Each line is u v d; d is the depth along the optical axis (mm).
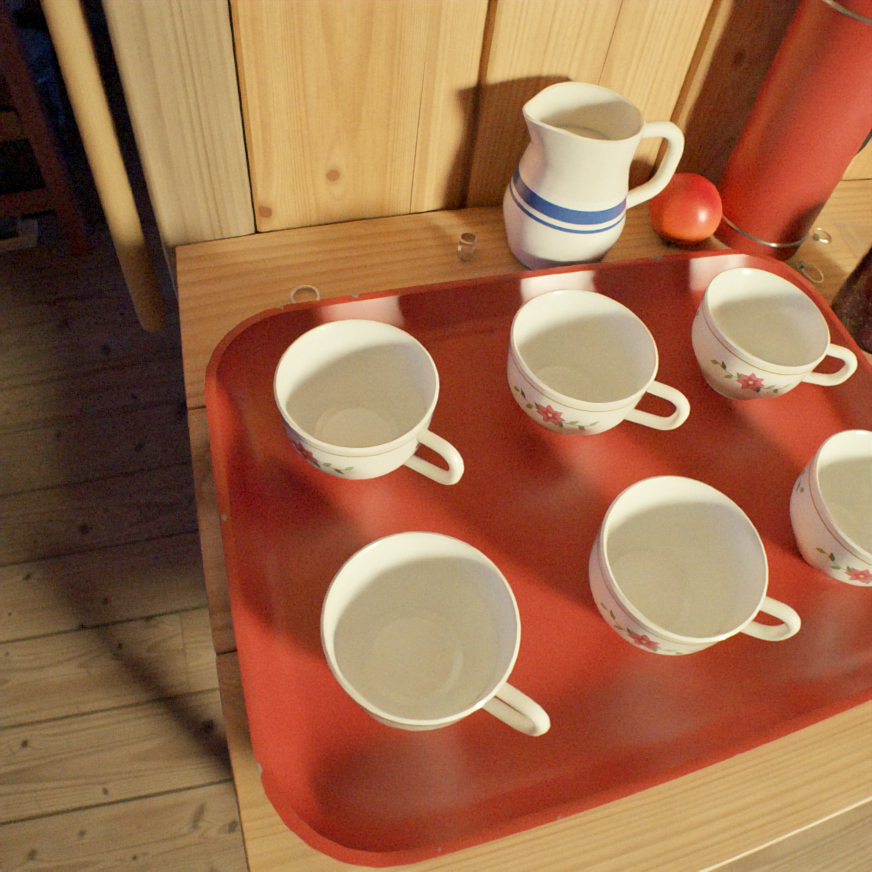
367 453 335
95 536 1179
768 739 299
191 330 447
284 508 379
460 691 314
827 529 332
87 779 957
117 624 1096
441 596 338
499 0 405
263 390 420
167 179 446
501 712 299
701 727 322
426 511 385
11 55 1145
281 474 391
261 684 304
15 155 1480
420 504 387
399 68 427
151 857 907
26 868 880
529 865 289
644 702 332
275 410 415
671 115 523
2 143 1453
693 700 334
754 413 441
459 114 471
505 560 372
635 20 435
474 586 324
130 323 1454
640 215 549
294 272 483
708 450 421
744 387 407
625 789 285
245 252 491
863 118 420
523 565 371
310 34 393
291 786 284
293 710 316
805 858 957
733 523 333
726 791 311
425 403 379
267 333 424
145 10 352
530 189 451
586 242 459
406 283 484
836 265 539
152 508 1219
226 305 461
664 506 354
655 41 452
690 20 446
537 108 430
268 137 443
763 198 489
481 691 301
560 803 281
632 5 425
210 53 384
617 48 450
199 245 492
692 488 338
